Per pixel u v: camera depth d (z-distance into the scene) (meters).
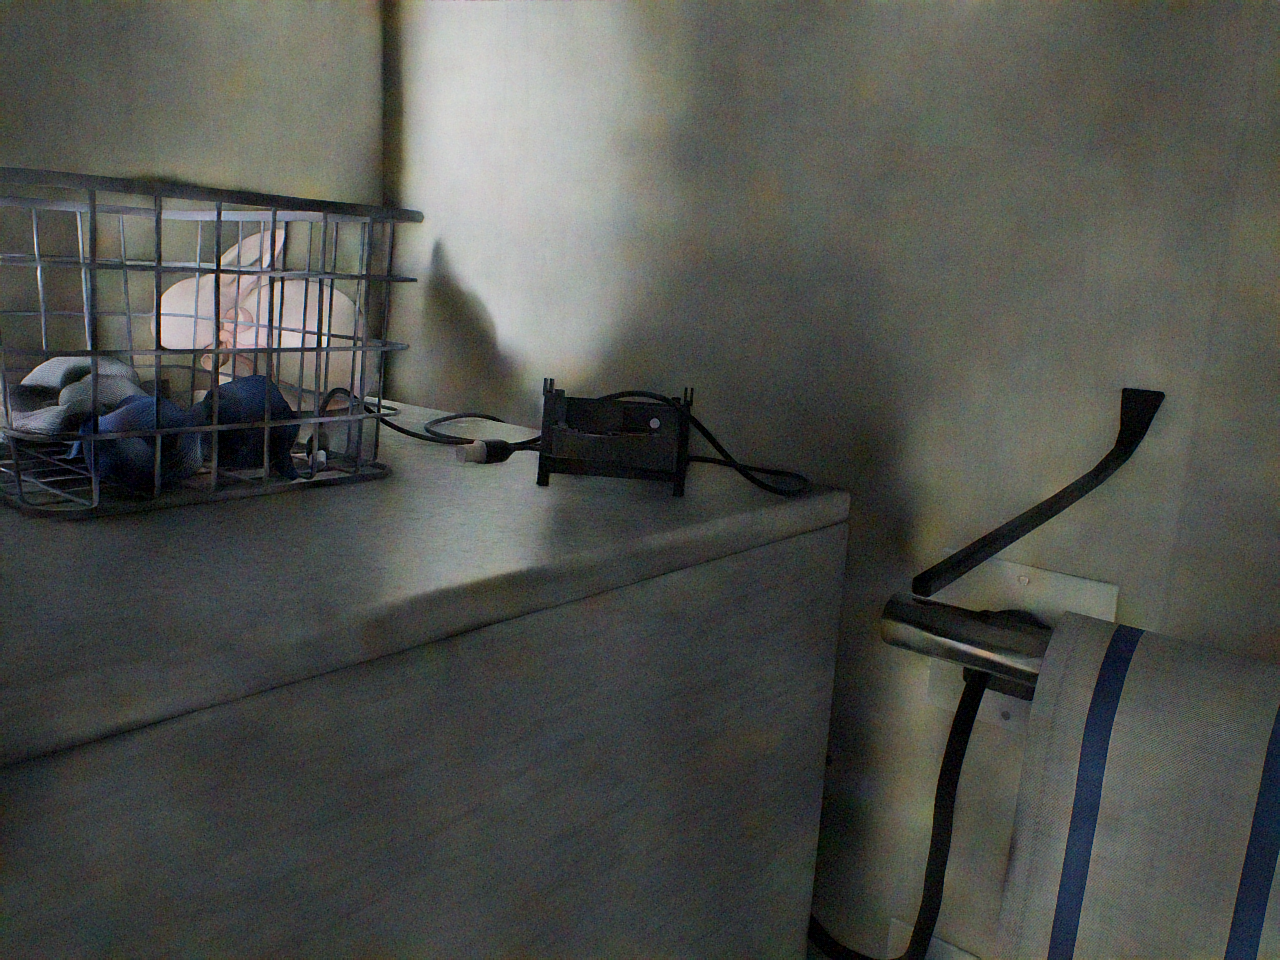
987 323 0.679
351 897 0.379
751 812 0.601
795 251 0.767
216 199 0.470
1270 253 0.572
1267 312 0.576
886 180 0.714
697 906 0.572
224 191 0.473
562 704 0.453
